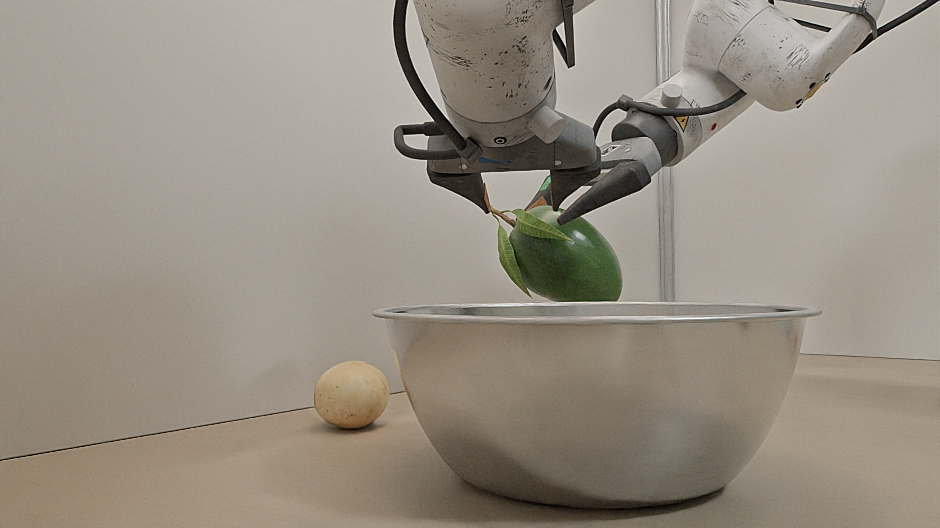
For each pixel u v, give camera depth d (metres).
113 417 0.577
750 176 1.259
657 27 1.350
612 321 0.331
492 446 0.377
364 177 0.788
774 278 1.231
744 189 1.265
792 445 0.537
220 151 0.656
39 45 0.543
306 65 0.732
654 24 1.349
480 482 0.404
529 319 0.339
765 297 1.240
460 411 0.381
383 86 0.813
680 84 0.742
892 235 1.123
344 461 0.503
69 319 0.554
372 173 0.797
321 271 0.740
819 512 0.382
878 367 1.007
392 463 0.496
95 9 0.575
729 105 0.719
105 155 0.578
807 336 1.197
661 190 1.340
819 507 0.390
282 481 0.453
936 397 0.748
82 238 0.563
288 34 0.716
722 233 1.288
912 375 0.920
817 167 1.192
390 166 0.818
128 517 0.385
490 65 0.412
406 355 0.409
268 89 0.697
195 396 0.631
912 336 1.104
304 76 0.730
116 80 0.586
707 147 1.307
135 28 0.599
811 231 1.196
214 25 0.655
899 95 1.120
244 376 0.668
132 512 0.394
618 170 0.667
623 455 0.356
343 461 0.503
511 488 0.388
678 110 0.712
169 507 0.402
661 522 0.369
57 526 0.372
